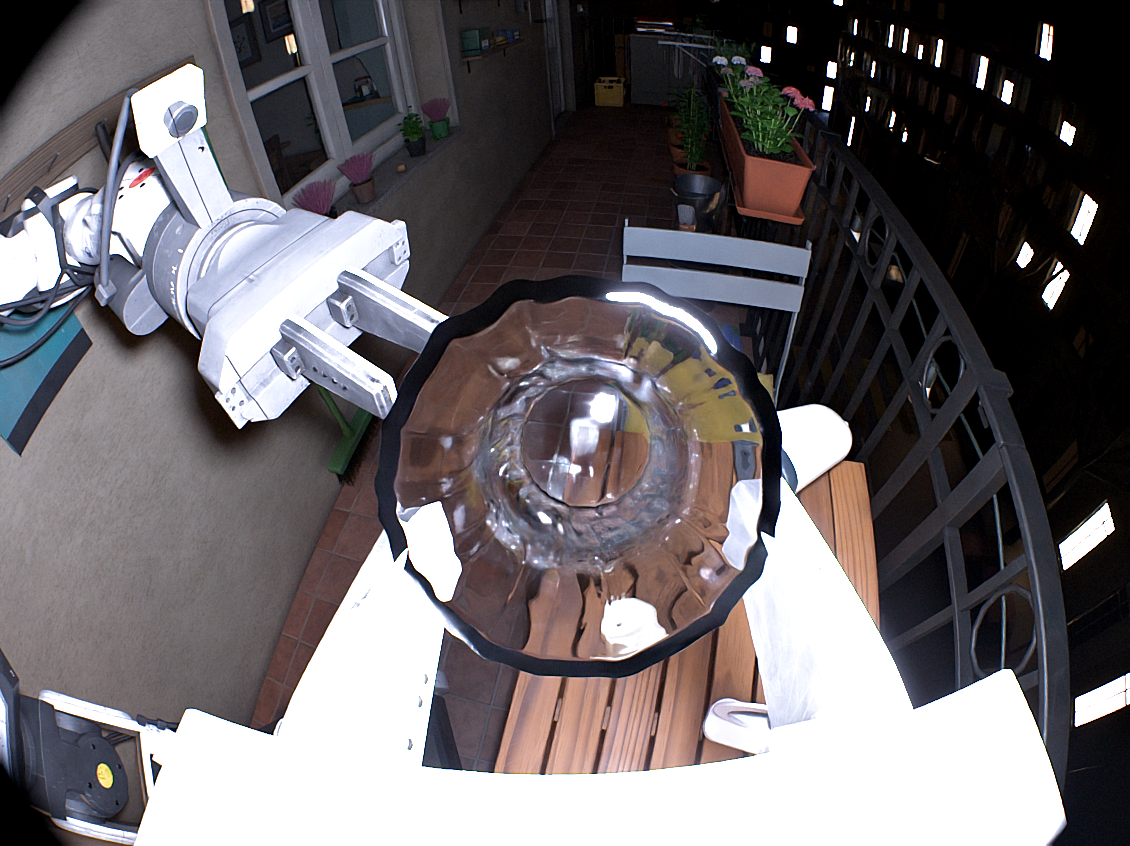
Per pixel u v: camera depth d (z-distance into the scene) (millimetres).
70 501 548
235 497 1052
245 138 818
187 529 883
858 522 585
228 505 1027
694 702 473
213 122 714
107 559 638
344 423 1417
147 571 751
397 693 68
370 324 210
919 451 477
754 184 955
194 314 178
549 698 491
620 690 491
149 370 739
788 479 418
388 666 67
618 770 432
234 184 853
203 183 171
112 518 659
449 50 1594
